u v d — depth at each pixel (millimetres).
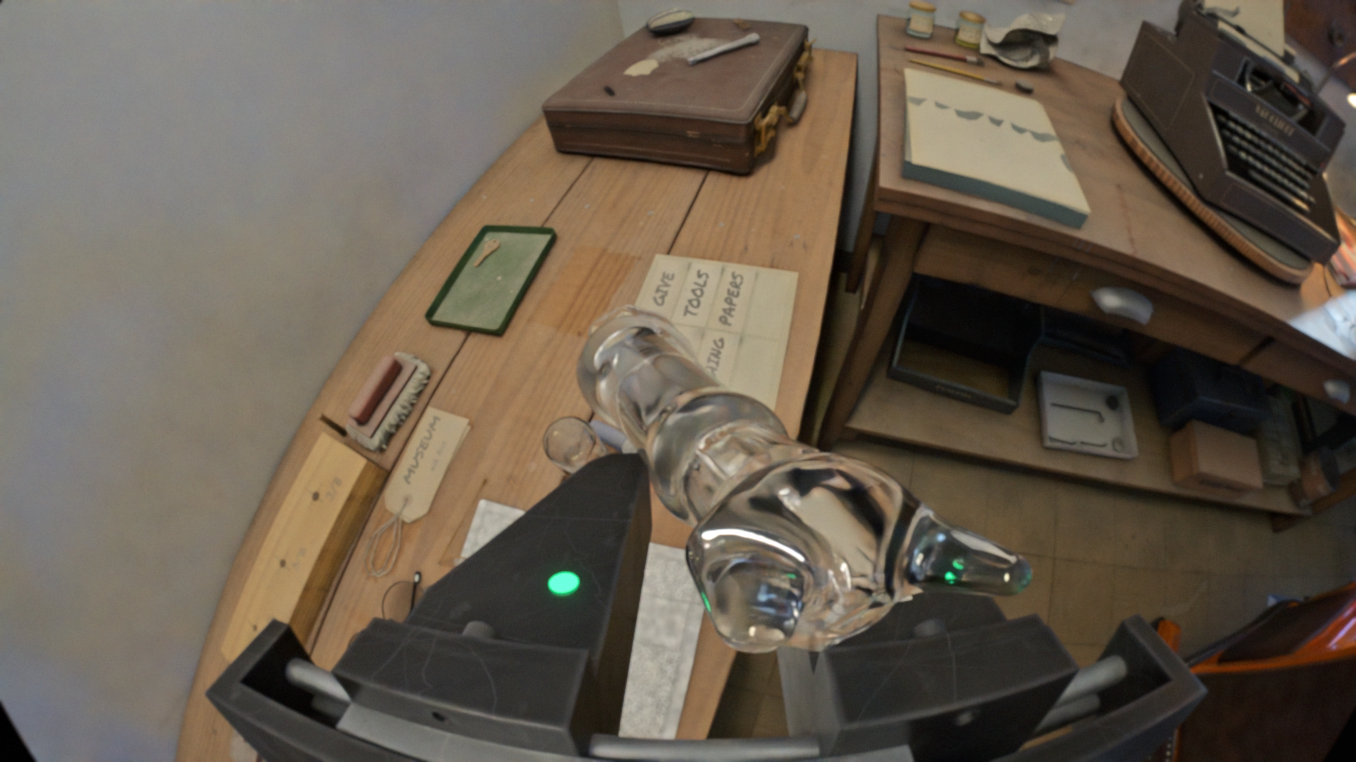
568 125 648
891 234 571
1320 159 218
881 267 623
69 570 162
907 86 524
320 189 442
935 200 427
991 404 932
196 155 278
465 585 71
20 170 101
